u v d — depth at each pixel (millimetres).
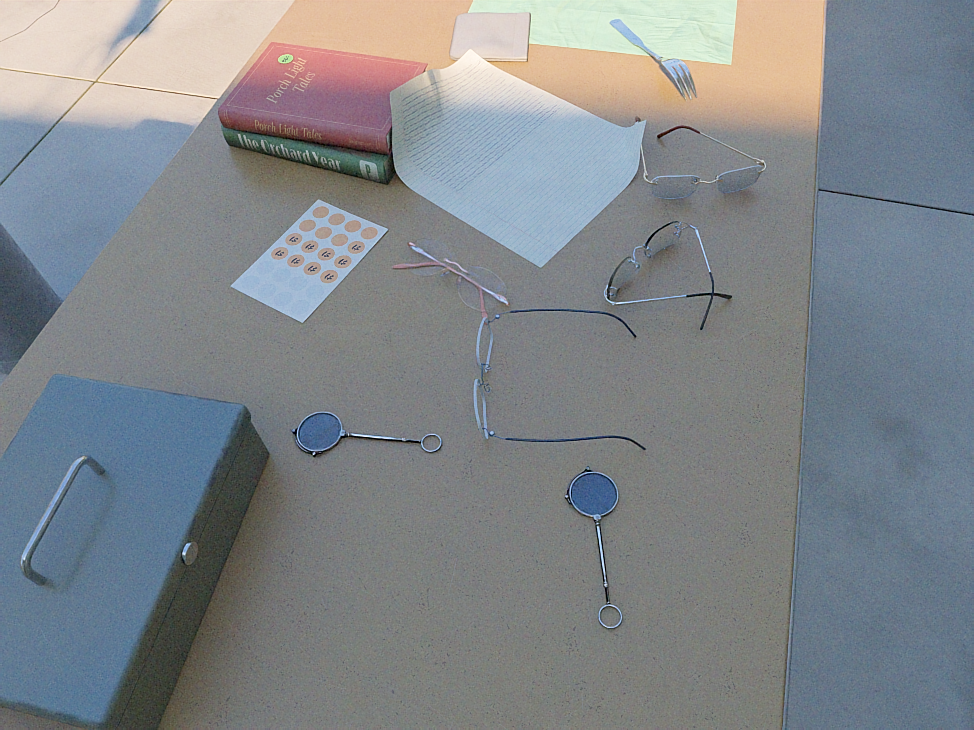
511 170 891
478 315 770
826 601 1320
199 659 587
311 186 890
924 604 1310
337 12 1103
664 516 639
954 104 2076
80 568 547
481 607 602
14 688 500
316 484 669
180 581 561
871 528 1393
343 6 1112
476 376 728
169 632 555
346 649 587
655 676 567
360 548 634
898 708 1217
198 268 823
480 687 567
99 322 785
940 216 1835
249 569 627
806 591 1332
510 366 733
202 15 2484
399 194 876
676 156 895
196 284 810
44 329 783
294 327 771
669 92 965
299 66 924
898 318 1664
